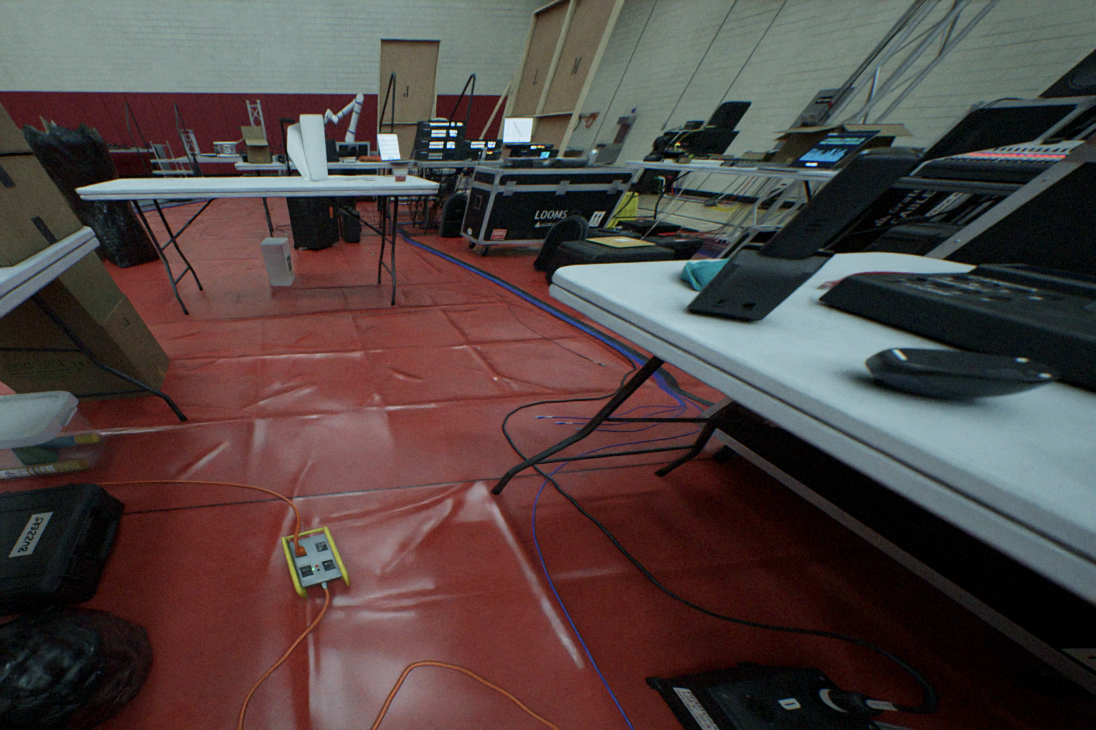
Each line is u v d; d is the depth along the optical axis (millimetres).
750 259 360
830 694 540
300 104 9003
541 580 857
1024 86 3552
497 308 2243
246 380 1577
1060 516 199
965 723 645
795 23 5024
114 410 1404
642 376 626
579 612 799
